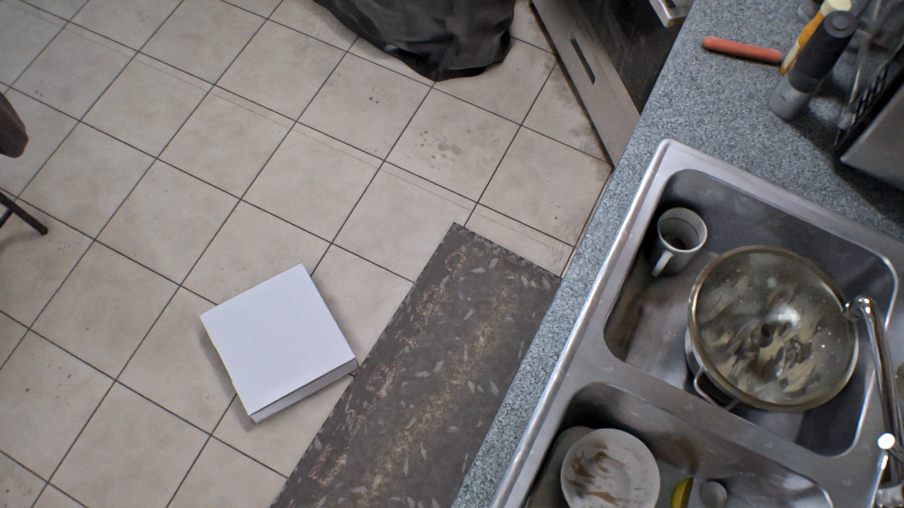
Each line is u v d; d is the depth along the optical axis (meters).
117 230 2.144
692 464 1.132
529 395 1.031
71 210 2.167
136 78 2.368
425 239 2.158
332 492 1.854
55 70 2.377
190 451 1.894
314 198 2.203
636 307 1.283
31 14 2.476
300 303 1.980
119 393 1.949
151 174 2.223
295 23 2.474
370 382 1.972
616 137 2.135
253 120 2.310
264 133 2.292
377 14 2.214
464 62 2.309
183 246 2.129
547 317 1.079
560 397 1.029
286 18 2.482
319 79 2.380
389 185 2.228
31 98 2.330
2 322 2.018
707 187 1.204
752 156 1.202
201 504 1.840
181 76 2.375
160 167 2.234
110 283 2.076
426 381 1.978
